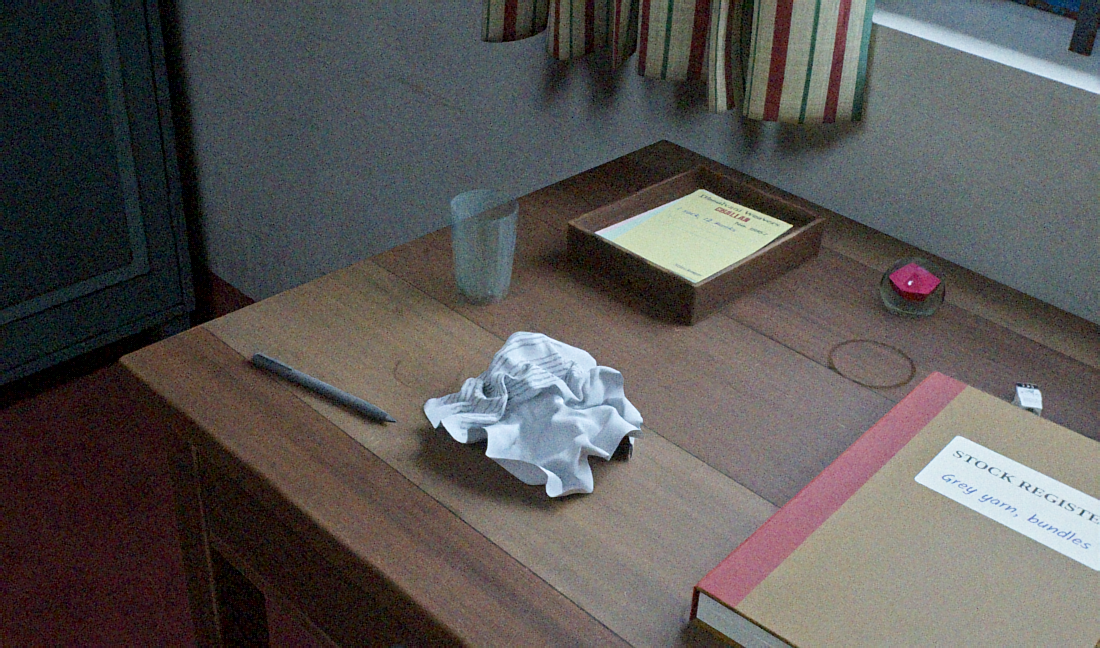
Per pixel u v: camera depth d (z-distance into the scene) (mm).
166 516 1936
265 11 1886
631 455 898
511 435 891
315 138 1915
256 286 2224
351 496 852
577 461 856
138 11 1966
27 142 1915
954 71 1128
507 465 863
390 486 863
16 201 1942
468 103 1627
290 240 2081
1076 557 795
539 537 828
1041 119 1086
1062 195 1098
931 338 1063
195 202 2274
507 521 839
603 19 1314
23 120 1896
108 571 1830
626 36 1263
